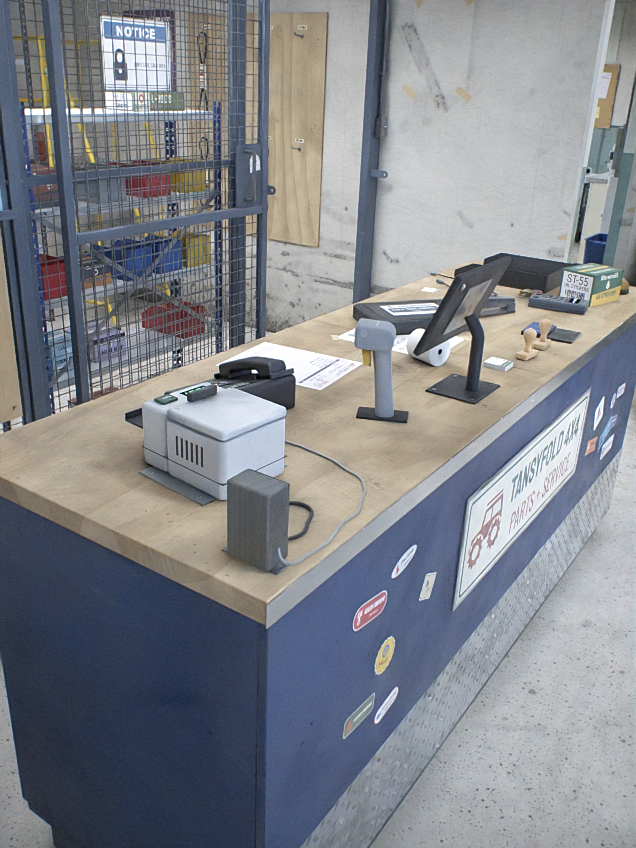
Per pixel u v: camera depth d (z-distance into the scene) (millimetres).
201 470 1257
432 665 1709
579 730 2114
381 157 4410
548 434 1994
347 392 1713
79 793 1543
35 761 1611
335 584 1205
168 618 1191
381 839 1786
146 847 1457
